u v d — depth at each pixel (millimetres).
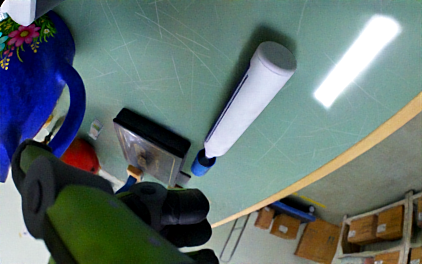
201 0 83
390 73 70
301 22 74
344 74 84
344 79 86
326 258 2231
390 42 60
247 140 158
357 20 61
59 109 298
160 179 272
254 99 96
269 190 214
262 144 154
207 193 302
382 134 98
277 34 84
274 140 145
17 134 97
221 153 153
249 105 100
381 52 66
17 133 97
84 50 143
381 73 73
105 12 105
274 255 2252
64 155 311
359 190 1555
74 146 324
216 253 2160
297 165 158
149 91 156
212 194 297
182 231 85
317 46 80
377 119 92
